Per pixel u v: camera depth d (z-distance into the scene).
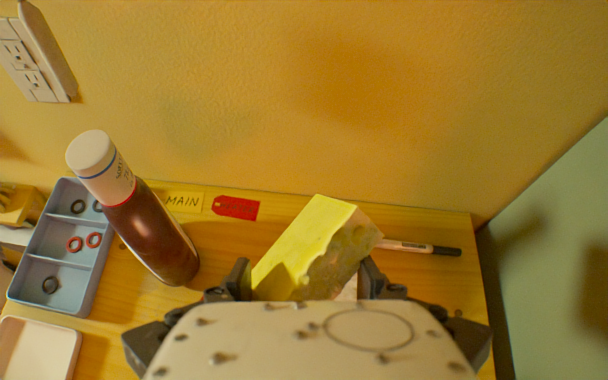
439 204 0.502
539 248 0.388
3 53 0.298
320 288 0.182
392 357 0.085
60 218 0.435
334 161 0.436
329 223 0.192
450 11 0.245
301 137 0.402
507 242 0.461
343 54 0.297
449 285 0.443
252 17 0.271
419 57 0.289
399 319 0.108
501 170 0.415
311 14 0.264
